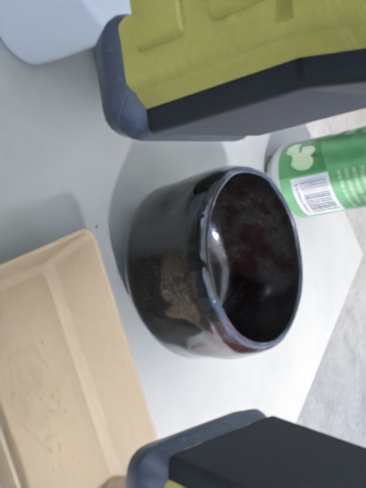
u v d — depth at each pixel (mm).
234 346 440
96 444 448
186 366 532
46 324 430
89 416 447
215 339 436
